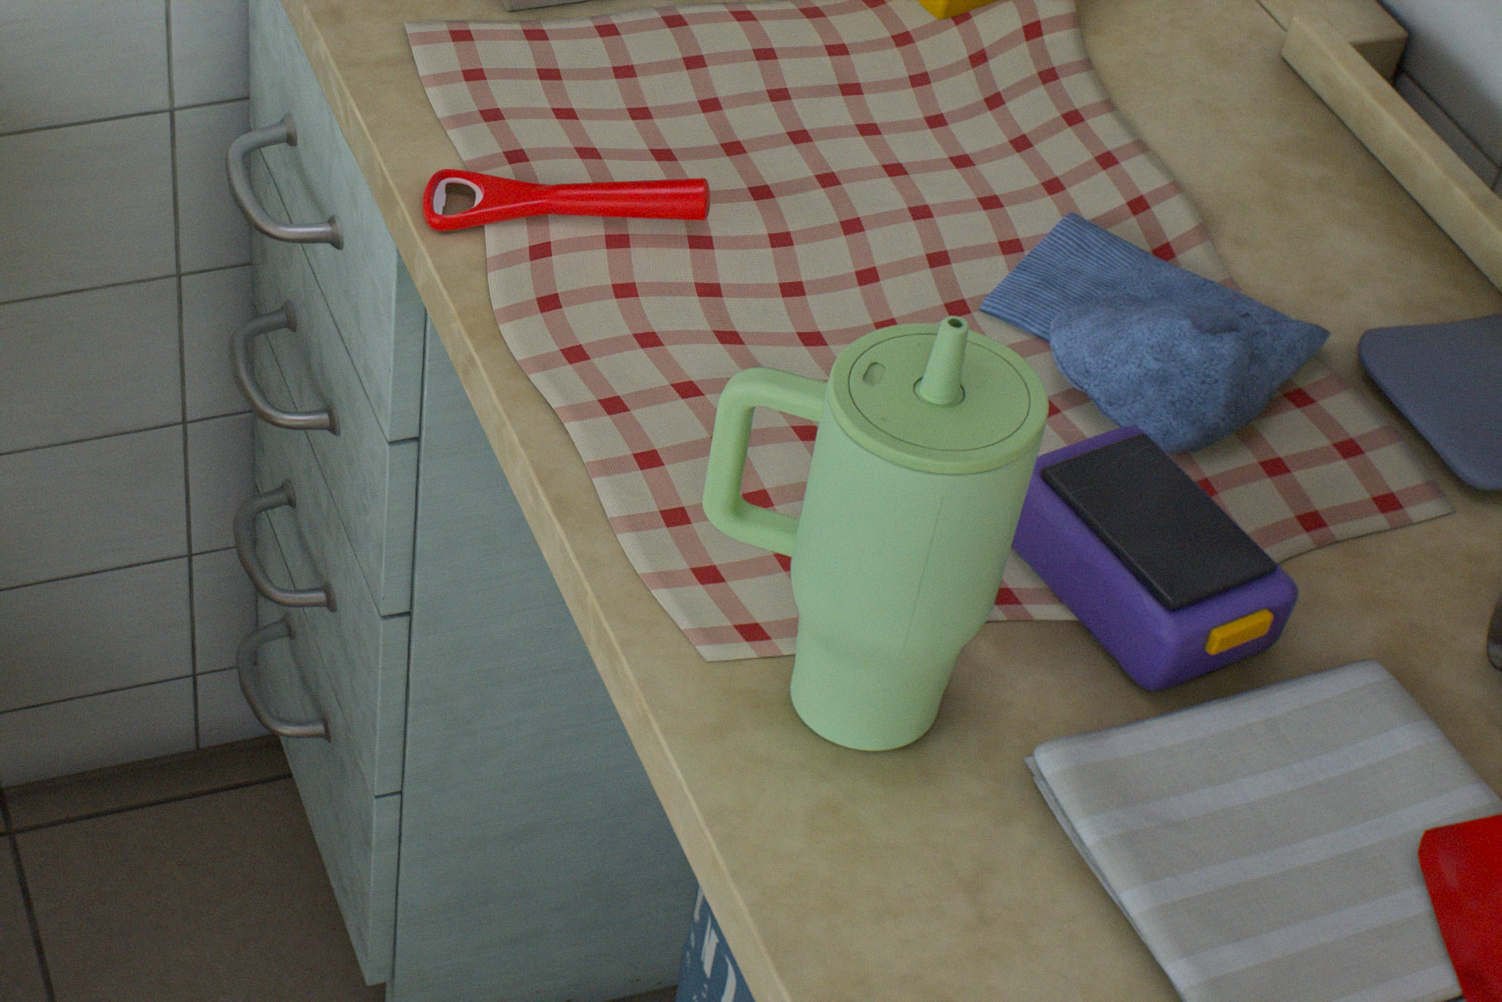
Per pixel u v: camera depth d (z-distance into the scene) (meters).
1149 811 1.045
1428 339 1.248
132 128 1.664
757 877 1.029
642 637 1.120
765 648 1.115
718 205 1.334
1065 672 1.111
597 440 1.205
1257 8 1.475
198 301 1.783
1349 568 1.159
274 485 1.838
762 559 1.154
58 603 1.958
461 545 1.545
